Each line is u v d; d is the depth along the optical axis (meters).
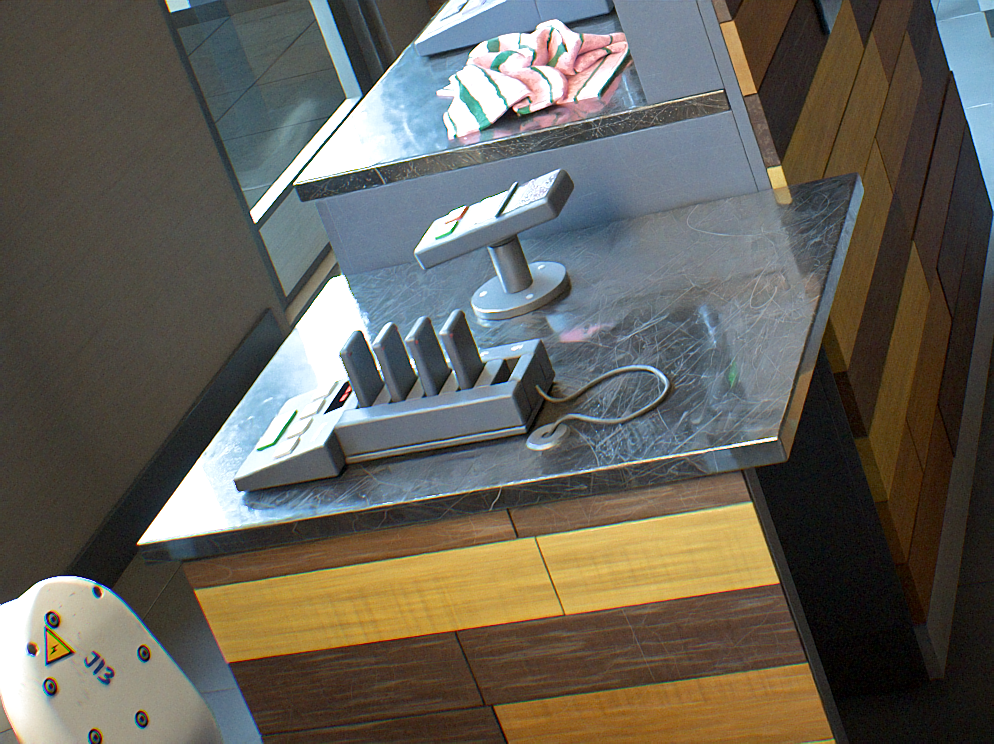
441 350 2.369
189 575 2.343
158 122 4.465
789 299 2.407
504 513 2.234
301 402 2.474
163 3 4.704
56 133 4.107
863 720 2.926
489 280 2.684
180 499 2.398
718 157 2.717
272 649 2.360
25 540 3.745
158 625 3.757
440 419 2.303
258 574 2.324
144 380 4.208
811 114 2.907
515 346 2.382
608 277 2.613
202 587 2.351
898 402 3.020
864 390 2.860
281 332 4.735
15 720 1.103
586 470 2.185
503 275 2.618
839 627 2.941
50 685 1.113
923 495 3.048
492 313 2.595
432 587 2.287
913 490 3.005
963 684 2.933
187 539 2.313
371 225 2.848
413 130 2.899
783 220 2.613
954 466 3.281
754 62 2.695
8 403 3.786
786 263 2.497
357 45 5.577
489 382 2.319
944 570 3.076
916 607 2.907
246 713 3.408
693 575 2.217
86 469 3.962
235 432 2.521
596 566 2.236
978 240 3.843
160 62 4.523
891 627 2.925
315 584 2.315
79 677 1.134
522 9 3.132
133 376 4.175
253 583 2.331
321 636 2.340
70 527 3.876
